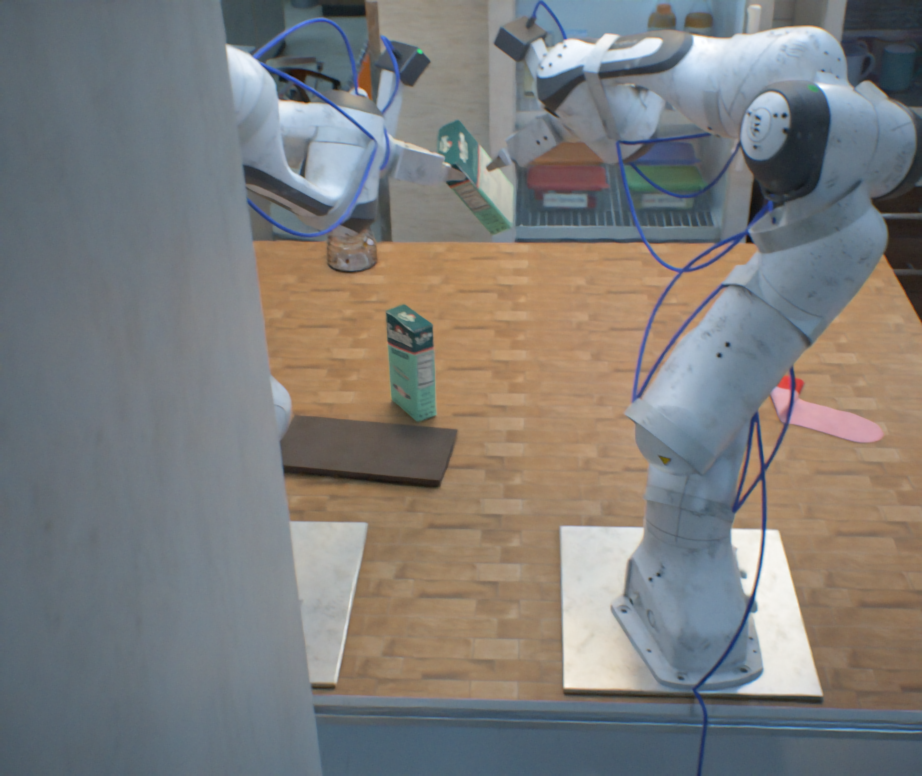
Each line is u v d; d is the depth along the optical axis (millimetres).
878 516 1733
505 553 1678
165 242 560
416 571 1649
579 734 2096
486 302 2314
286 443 1888
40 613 386
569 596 1587
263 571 803
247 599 743
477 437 1923
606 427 1940
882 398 1998
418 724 1494
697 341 1306
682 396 1290
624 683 1453
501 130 2565
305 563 1654
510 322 2244
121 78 495
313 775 1029
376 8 3029
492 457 1875
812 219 1180
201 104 648
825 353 2126
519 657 1506
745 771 2022
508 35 1646
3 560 356
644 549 1506
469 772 2030
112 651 462
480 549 1686
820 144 1155
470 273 2421
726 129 1347
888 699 1437
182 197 597
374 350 2165
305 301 2331
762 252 1245
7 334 364
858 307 2267
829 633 1533
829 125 1154
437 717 1487
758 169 1192
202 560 620
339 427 1923
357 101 1508
